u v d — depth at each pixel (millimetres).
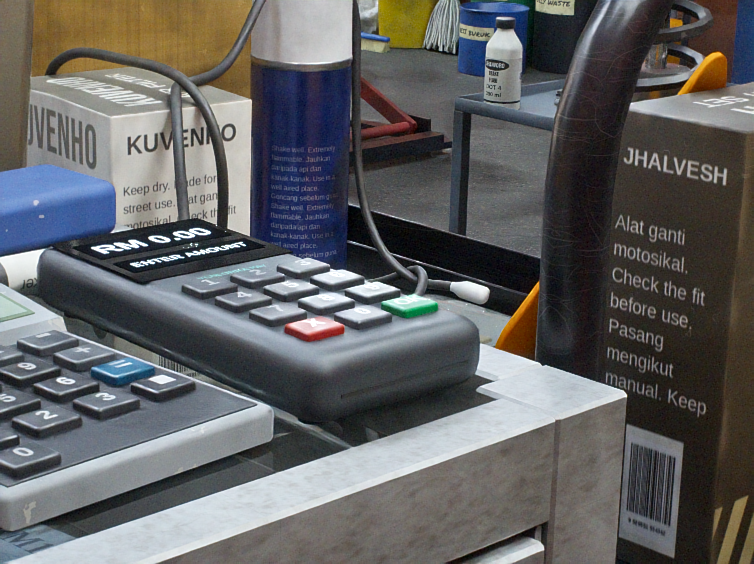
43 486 521
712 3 6730
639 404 840
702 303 805
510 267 1238
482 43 6814
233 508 537
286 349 600
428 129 5565
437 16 7311
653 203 814
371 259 1291
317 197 1179
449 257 1277
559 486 627
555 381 650
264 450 726
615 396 639
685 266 808
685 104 827
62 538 780
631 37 659
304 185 1174
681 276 810
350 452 581
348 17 1164
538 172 5390
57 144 1015
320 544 549
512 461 605
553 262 674
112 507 793
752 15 4445
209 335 626
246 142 1027
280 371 599
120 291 664
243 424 575
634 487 851
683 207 803
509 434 602
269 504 541
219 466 733
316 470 567
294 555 543
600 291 678
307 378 591
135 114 977
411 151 5416
